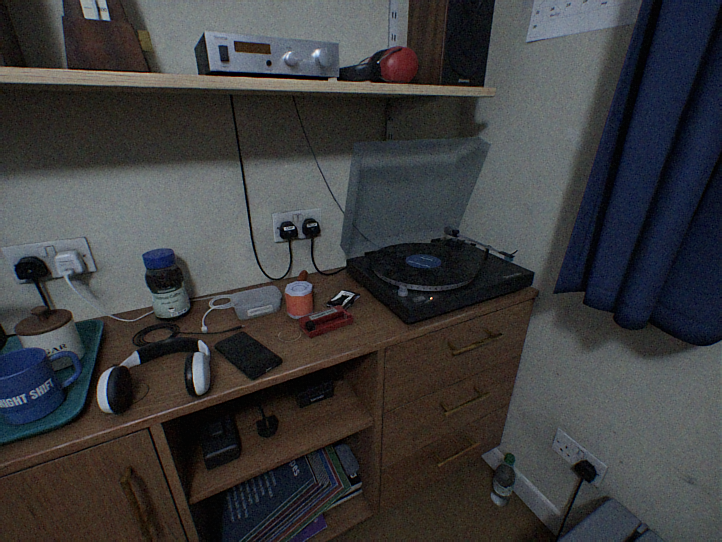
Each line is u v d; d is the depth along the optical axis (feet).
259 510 3.085
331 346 2.509
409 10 2.900
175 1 2.370
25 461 1.707
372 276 3.127
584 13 2.561
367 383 2.910
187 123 2.659
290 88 2.156
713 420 2.359
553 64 2.830
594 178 2.192
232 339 2.528
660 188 1.891
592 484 3.263
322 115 3.110
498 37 3.218
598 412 3.072
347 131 3.272
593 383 3.060
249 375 2.192
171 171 2.726
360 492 3.607
